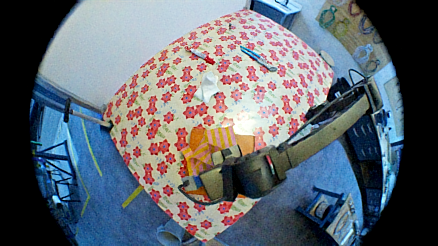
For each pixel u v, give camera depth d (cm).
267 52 72.2
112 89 62.8
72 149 144.2
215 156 34.9
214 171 22.8
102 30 27.6
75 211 104.8
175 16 56.3
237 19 81.3
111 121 61.9
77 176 131.8
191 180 27.1
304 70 69.8
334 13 52.7
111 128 61.4
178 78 67.7
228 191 21.0
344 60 102.2
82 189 126.4
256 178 16.4
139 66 69.9
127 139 60.7
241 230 124.1
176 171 57.4
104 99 61.3
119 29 36.1
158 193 54.8
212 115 63.0
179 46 73.6
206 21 78.3
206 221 51.8
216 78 65.2
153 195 54.5
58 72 16.2
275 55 71.8
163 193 54.9
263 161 17.2
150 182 56.0
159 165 58.0
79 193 122.7
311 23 106.5
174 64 70.1
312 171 138.2
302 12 101.1
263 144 59.8
